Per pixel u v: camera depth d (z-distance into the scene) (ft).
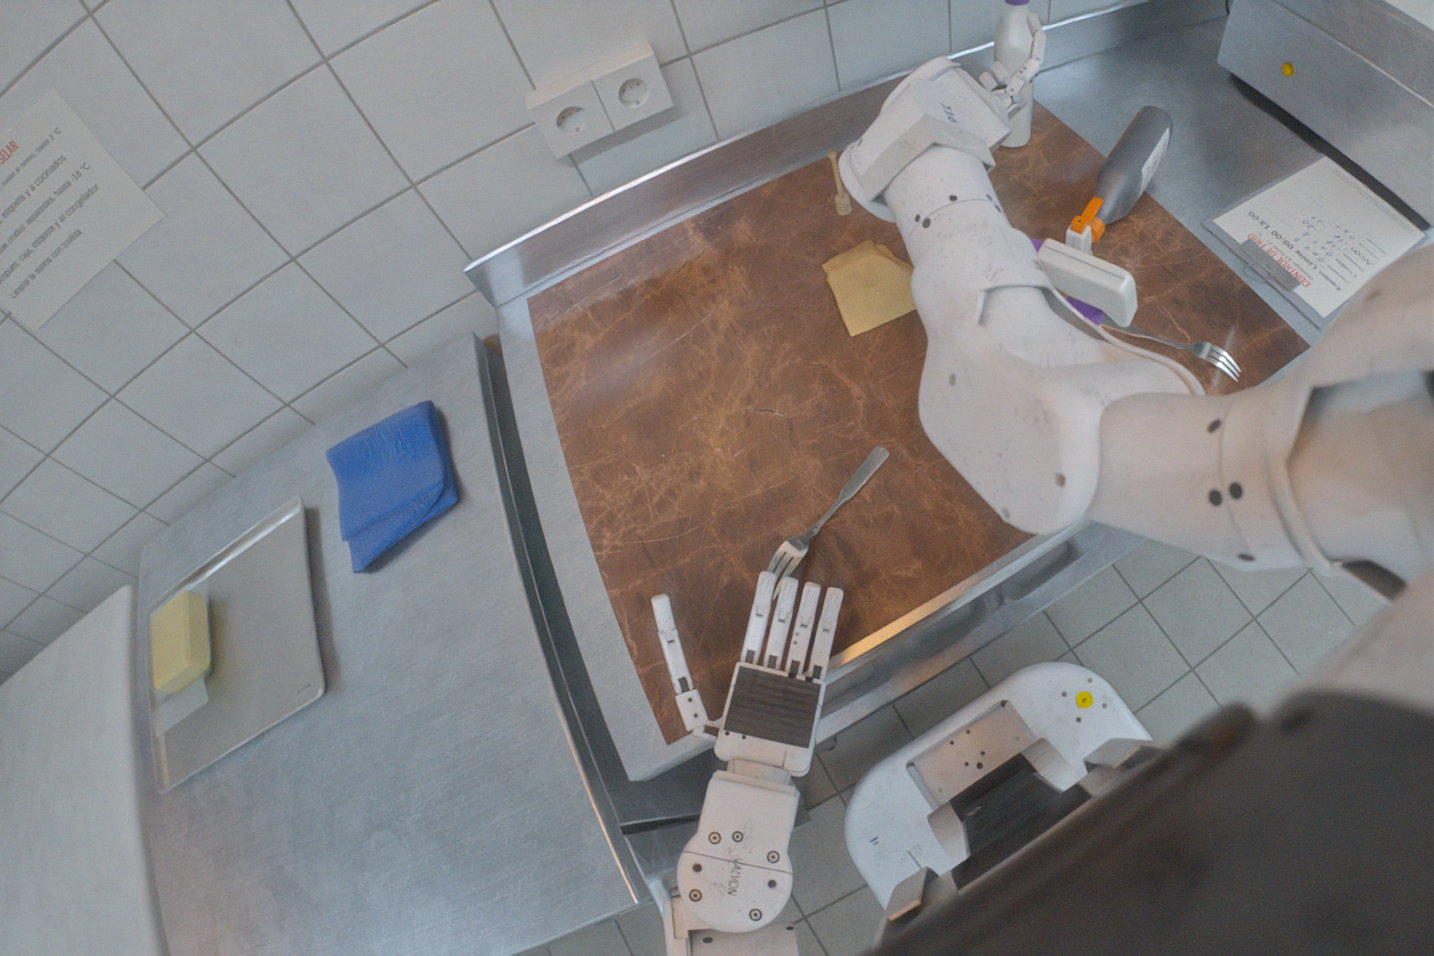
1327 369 0.671
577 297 2.756
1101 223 2.697
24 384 1.250
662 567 2.097
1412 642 0.283
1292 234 2.901
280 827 1.436
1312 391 0.797
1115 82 3.577
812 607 1.793
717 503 2.228
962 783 3.523
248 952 1.124
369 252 2.238
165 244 1.549
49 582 1.668
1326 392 0.730
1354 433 0.691
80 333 1.400
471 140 2.231
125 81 1.121
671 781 2.258
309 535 2.095
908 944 0.293
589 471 2.290
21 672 1.421
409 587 2.011
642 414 2.424
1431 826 0.172
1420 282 0.615
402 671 1.837
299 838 1.432
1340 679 0.313
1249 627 4.648
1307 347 2.560
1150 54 3.761
